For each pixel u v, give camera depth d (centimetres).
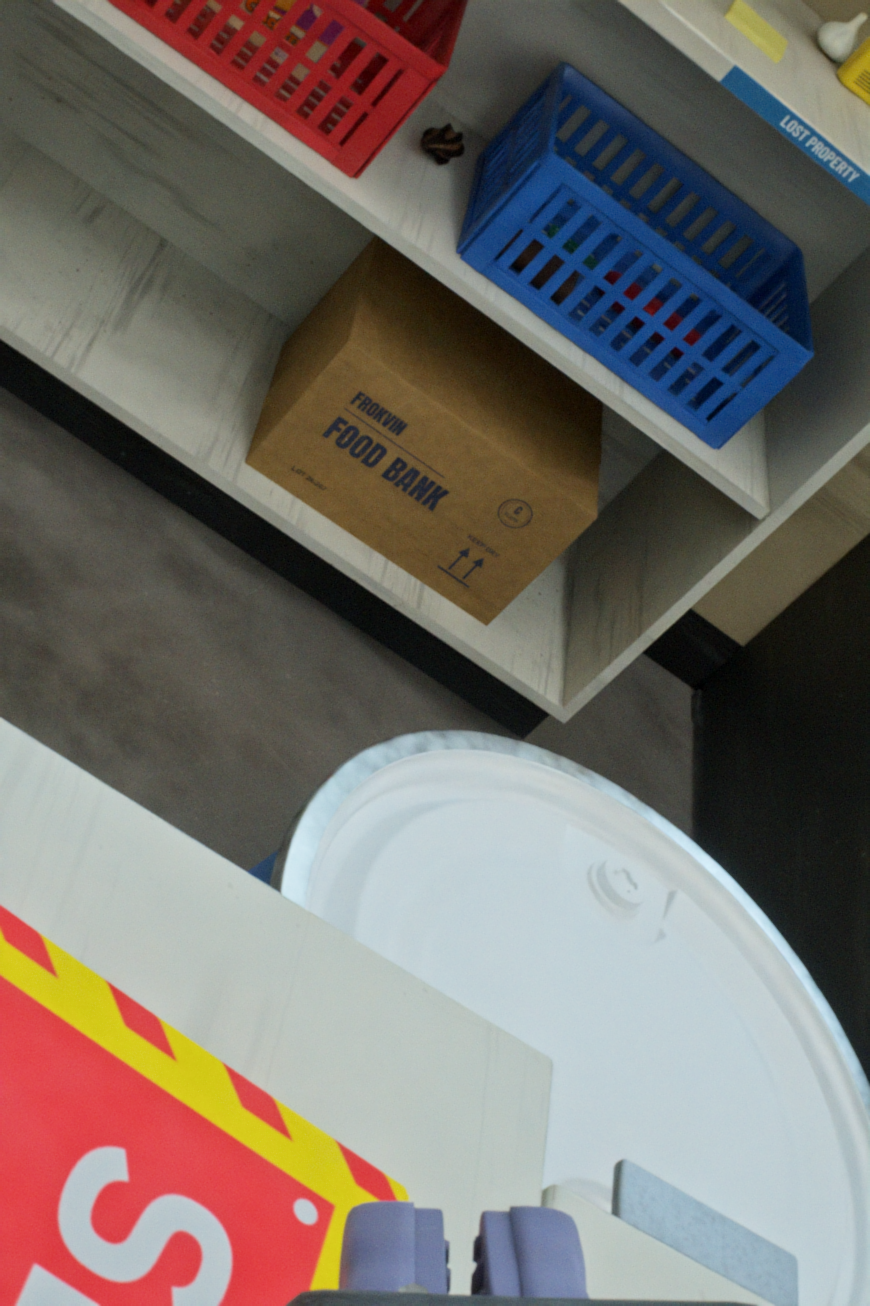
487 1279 20.8
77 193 263.2
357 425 242.7
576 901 119.0
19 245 246.6
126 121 260.7
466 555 252.5
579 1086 108.3
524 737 267.7
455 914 111.1
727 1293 77.6
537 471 245.1
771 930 129.4
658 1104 111.5
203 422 247.4
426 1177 71.5
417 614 251.6
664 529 263.4
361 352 236.7
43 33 254.5
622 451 282.1
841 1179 117.5
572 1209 75.2
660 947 121.5
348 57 244.9
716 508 252.7
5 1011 57.3
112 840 72.5
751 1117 116.2
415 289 255.7
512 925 113.7
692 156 255.2
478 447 243.0
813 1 242.4
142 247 264.9
